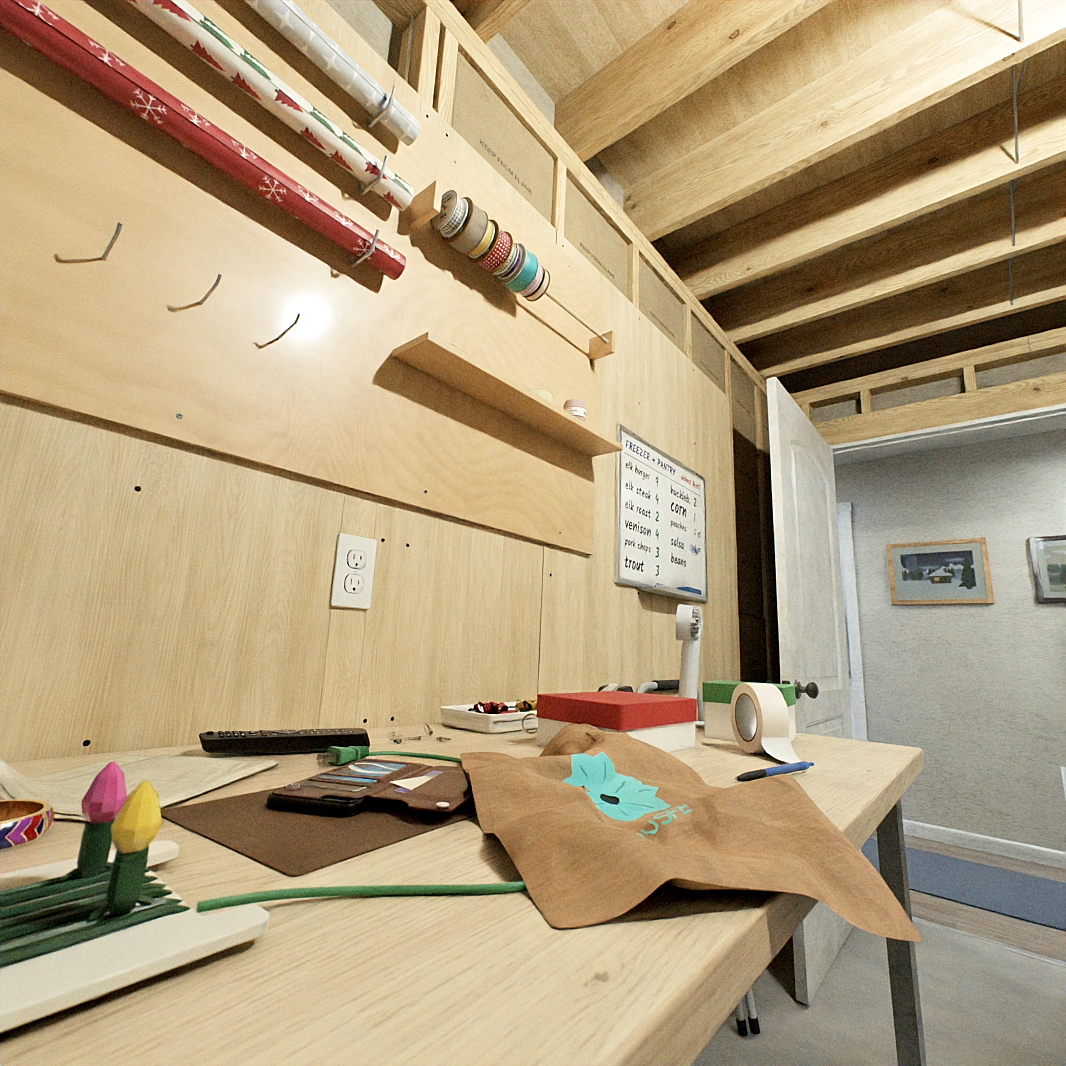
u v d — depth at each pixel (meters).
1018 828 3.044
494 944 0.252
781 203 2.014
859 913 0.342
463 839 0.387
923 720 3.393
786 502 1.995
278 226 0.824
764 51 1.515
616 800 0.493
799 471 2.193
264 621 0.763
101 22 0.674
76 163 0.639
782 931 0.318
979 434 3.357
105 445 0.642
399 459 0.956
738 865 0.312
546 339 1.329
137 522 0.659
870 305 2.520
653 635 1.617
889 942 0.829
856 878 0.363
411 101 1.079
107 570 0.632
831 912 1.921
